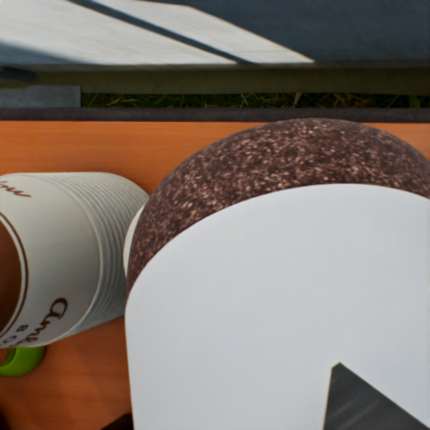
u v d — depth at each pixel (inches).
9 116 22.47
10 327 16.11
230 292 6.84
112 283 18.65
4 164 22.50
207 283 7.00
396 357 6.29
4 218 16.00
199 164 7.81
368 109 20.40
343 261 6.77
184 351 6.85
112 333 21.95
